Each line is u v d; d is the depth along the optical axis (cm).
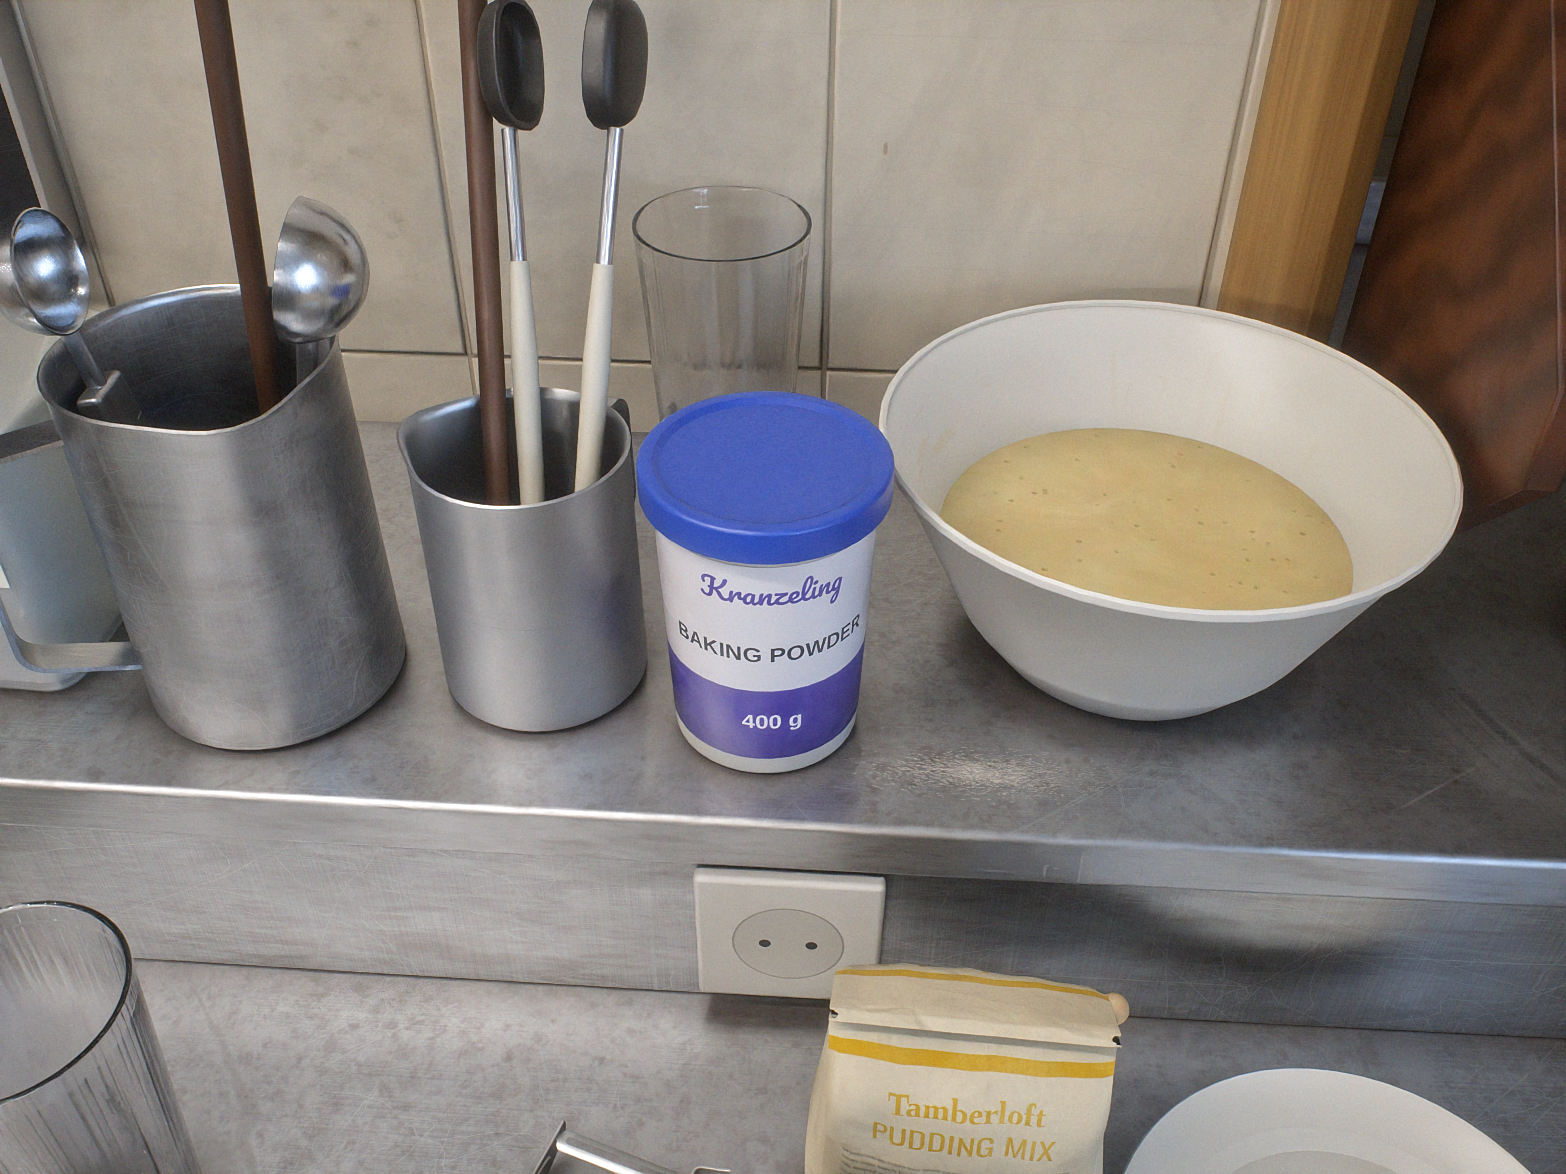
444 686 66.1
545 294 79.0
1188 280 76.2
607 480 57.6
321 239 52.0
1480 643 69.2
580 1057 65.6
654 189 74.8
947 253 76.0
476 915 65.6
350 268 52.9
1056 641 58.4
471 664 61.8
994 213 74.5
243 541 55.2
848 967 52.0
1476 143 62.1
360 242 54.0
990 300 77.6
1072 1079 48.3
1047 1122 48.4
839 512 53.4
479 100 59.5
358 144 74.2
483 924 66.0
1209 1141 61.2
